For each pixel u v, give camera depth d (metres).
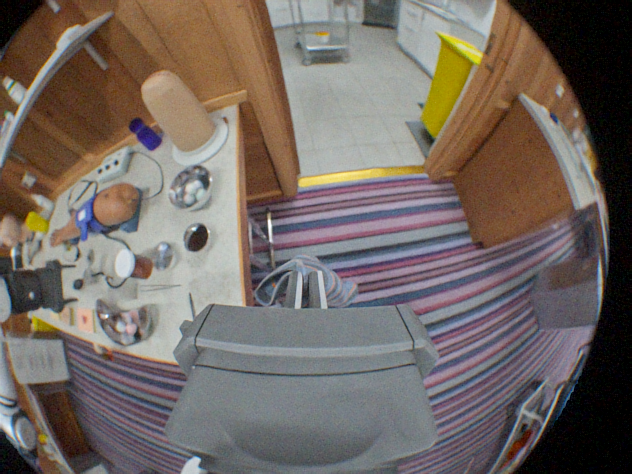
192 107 0.409
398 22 1.596
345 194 1.208
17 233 0.624
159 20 0.244
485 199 0.778
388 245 1.082
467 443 0.485
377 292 1.029
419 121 1.251
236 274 0.432
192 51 0.372
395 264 1.047
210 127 0.494
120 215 0.436
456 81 0.574
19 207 0.674
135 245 0.509
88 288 0.517
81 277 0.539
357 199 1.186
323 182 1.253
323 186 1.248
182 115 0.404
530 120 0.260
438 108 0.849
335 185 1.235
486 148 0.658
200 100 0.551
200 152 0.521
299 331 0.073
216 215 0.478
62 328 0.512
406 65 1.470
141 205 0.544
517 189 0.498
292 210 1.244
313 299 0.109
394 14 1.453
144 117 0.553
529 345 0.567
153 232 0.506
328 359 0.062
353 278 1.076
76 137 0.497
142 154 0.615
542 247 0.720
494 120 0.501
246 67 0.448
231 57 0.419
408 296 0.985
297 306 0.104
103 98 0.408
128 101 0.464
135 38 0.266
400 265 1.039
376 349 0.061
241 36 0.347
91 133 0.519
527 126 0.297
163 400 1.056
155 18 0.233
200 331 0.074
